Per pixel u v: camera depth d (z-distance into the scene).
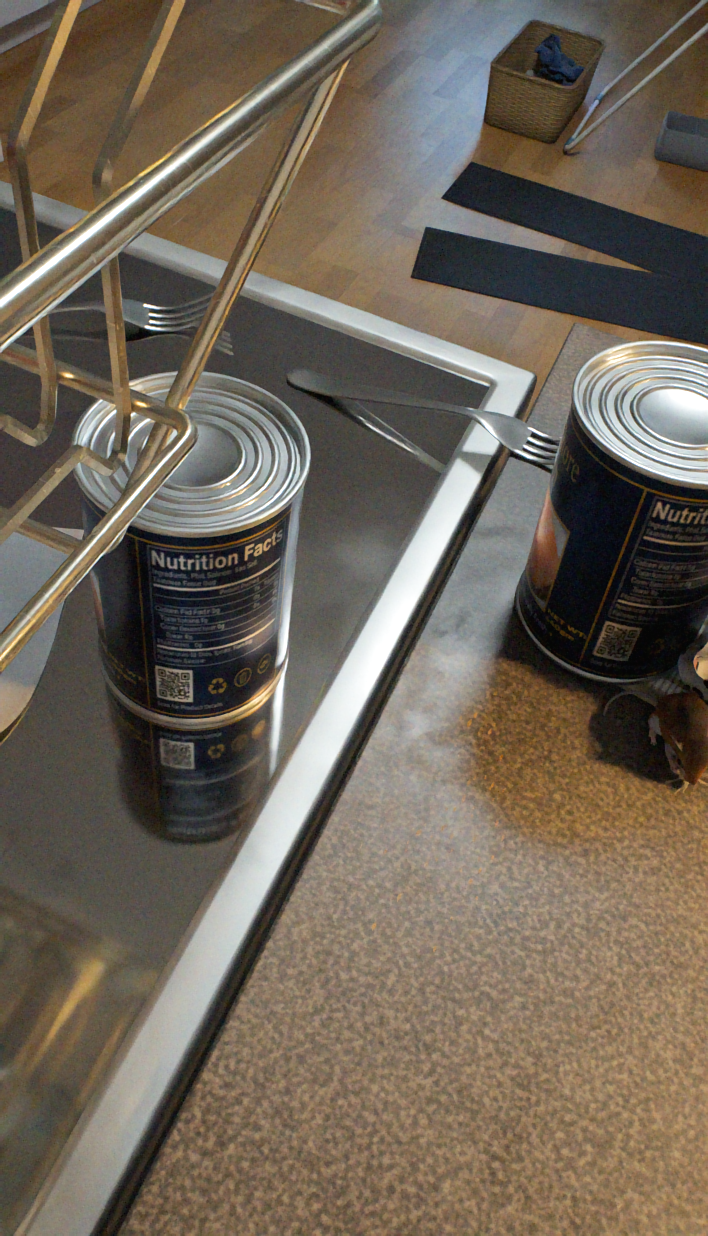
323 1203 0.291
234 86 2.810
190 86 2.777
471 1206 0.295
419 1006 0.331
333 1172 0.297
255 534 0.333
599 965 0.347
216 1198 0.289
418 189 2.554
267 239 2.312
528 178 2.668
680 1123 0.317
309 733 0.410
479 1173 0.301
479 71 3.089
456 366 0.587
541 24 2.973
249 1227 0.285
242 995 0.326
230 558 0.335
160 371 0.555
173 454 0.207
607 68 3.233
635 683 0.423
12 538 0.459
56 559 0.455
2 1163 0.304
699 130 2.870
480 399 0.574
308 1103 0.308
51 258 0.105
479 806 0.382
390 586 0.467
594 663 0.417
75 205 2.307
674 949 0.354
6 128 2.499
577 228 2.517
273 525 0.337
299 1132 0.302
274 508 0.330
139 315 0.578
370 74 2.975
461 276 2.303
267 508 0.335
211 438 0.355
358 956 0.339
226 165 2.513
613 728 0.413
